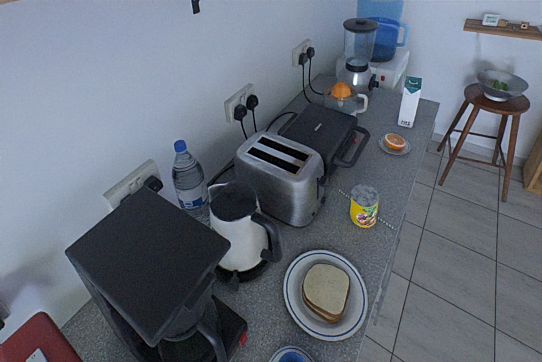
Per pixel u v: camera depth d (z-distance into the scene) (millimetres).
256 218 744
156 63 808
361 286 766
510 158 1852
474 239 1768
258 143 993
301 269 816
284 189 871
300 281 797
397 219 936
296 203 876
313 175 879
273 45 1271
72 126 662
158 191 851
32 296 677
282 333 709
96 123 706
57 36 597
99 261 544
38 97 594
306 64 1580
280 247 752
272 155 946
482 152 2296
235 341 672
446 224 1855
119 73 725
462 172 2183
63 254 713
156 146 873
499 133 2076
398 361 1337
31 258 655
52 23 585
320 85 1628
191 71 920
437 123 2403
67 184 682
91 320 759
